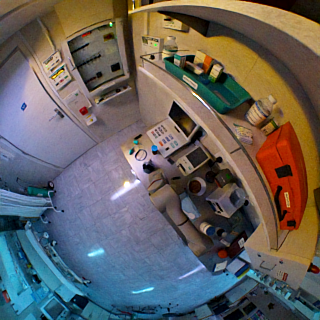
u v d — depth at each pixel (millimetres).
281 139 154
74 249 1204
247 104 309
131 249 1343
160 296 986
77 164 1655
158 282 1150
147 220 1489
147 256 1321
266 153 202
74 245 1234
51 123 810
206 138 704
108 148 1758
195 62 321
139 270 1227
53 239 1158
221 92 306
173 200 277
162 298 954
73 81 646
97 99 1031
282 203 177
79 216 1419
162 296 987
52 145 1045
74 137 1270
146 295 984
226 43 175
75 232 1323
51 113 719
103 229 1402
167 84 302
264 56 85
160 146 783
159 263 1290
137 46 579
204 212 698
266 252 185
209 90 239
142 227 1456
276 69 84
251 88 255
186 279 1177
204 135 687
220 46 211
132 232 1425
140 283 1121
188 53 361
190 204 692
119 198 1555
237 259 1125
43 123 706
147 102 1222
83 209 1460
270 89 180
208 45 246
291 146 124
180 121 677
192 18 92
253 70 189
